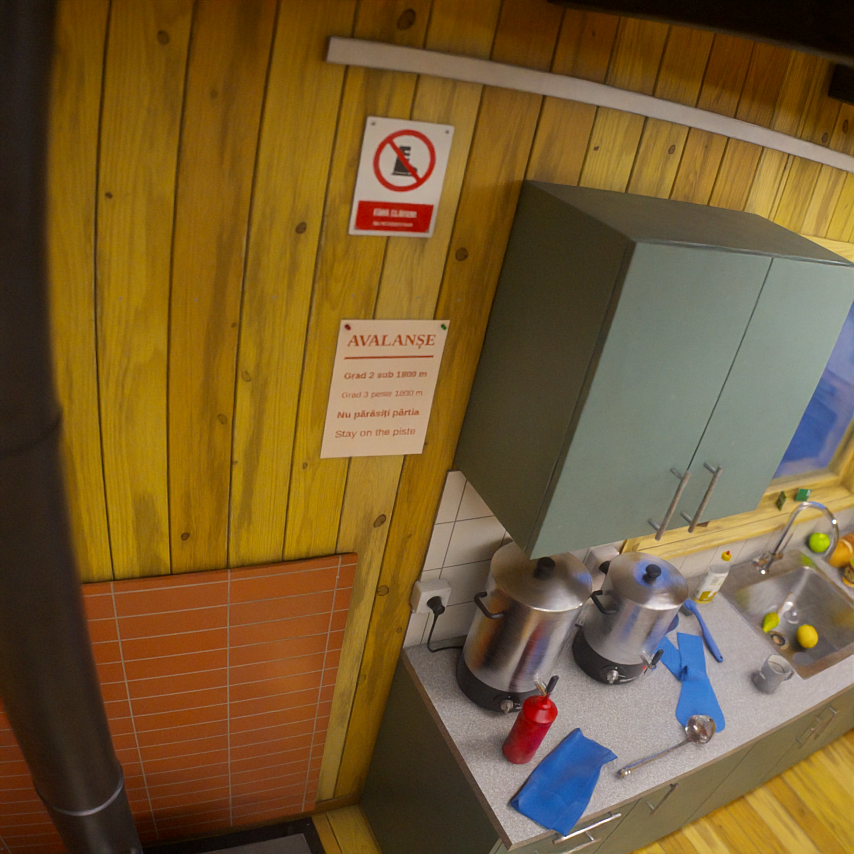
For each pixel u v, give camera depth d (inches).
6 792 60.53
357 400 53.34
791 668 72.57
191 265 42.89
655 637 68.14
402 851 76.69
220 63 37.02
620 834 72.78
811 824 92.59
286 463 53.95
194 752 67.81
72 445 45.77
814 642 87.96
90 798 32.36
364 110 41.98
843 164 60.16
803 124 56.55
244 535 56.06
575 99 46.16
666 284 42.05
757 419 54.08
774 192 59.46
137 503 50.37
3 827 63.56
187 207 40.84
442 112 44.01
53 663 26.54
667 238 41.76
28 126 17.14
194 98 37.52
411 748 71.78
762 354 49.86
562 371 46.51
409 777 72.88
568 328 45.65
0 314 18.91
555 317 46.81
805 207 62.25
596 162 50.57
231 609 58.56
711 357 47.48
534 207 48.00
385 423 55.40
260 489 54.27
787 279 46.65
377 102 42.01
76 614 27.12
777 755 85.53
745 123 52.95
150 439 48.09
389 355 52.40
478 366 56.11
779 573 92.89
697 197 56.19
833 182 62.07
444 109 43.94
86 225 38.78
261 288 45.66
